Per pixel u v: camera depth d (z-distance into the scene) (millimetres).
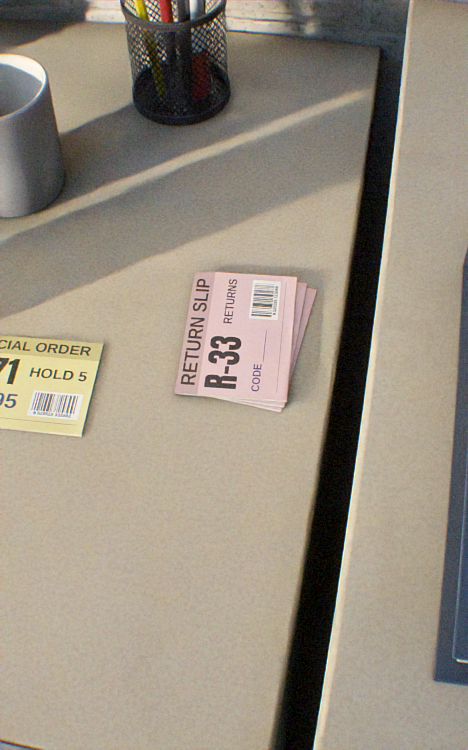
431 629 422
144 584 498
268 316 596
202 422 557
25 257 640
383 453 478
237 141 702
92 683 466
